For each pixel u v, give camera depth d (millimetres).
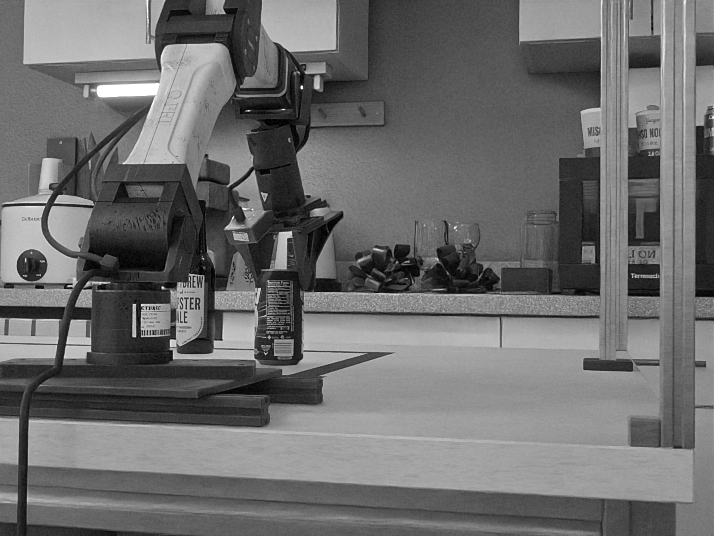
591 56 2287
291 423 714
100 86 2520
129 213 800
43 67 2468
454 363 1322
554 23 2147
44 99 2786
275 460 675
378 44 2568
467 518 664
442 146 2521
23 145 2798
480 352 1565
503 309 1879
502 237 2480
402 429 690
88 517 715
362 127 2571
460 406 831
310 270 1269
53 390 710
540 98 2468
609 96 1256
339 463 665
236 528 690
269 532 684
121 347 772
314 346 1677
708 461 1810
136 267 811
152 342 781
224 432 683
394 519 675
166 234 790
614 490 624
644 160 1894
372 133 2565
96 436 705
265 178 1256
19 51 2809
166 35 966
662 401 620
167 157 846
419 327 1941
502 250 2479
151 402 709
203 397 701
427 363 1316
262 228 1210
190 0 1000
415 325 1942
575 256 1918
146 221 794
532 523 655
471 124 2506
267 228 1219
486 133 2496
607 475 625
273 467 675
